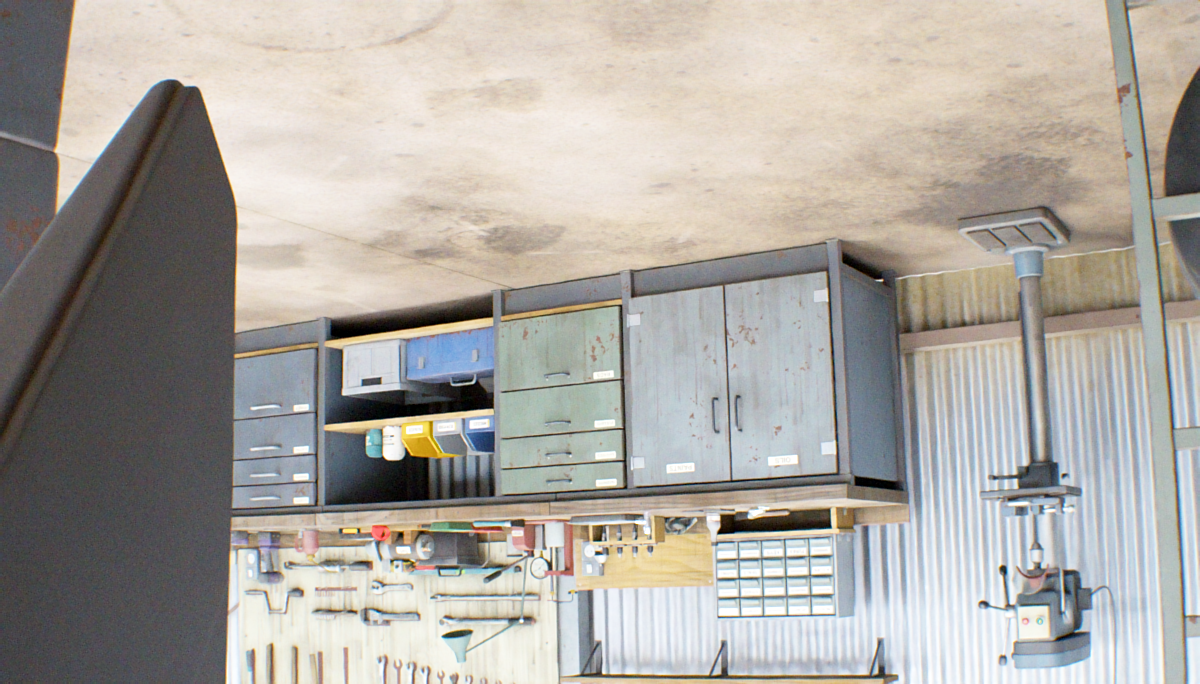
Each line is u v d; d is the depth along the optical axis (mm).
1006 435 5167
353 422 6094
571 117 3455
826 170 3968
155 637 81
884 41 2980
